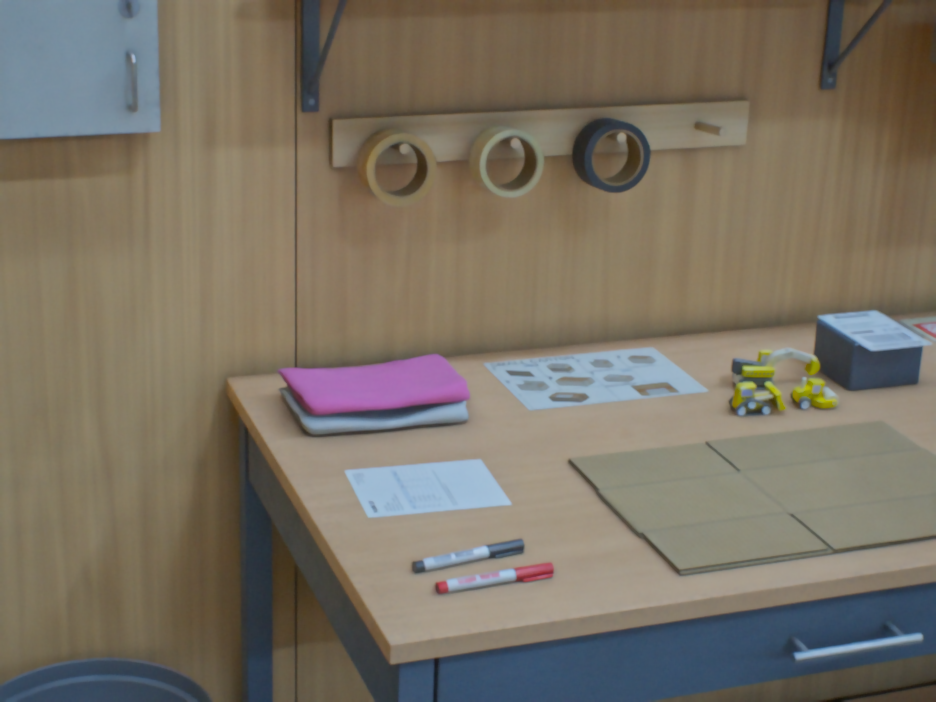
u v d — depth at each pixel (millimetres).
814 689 3151
